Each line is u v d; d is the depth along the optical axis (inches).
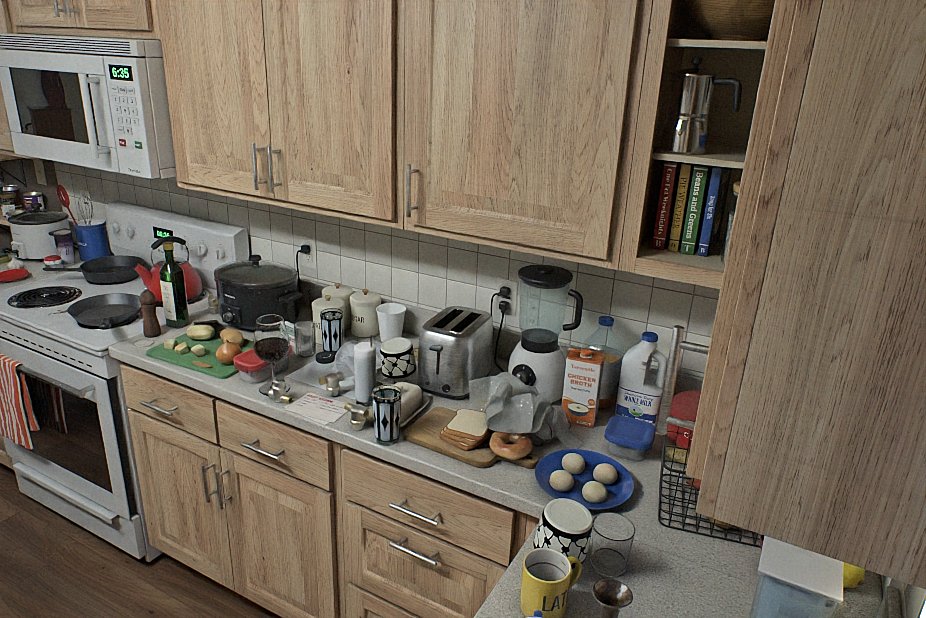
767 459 26.71
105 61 81.02
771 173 23.54
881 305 23.10
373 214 71.70
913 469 24.17
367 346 69.66
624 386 69.34
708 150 60.20
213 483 81.33
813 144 22.65
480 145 63.11
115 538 96.09
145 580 94.33
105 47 80.73
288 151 75.05
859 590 49.24
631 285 73.34
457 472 60.96
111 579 94.26
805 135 22.69
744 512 27.86
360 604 74.27
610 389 71.99
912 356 23.10
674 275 58.54
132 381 83.34
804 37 21.86
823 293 23.88
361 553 71.52
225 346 77.48
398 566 69.29
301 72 70.77
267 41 71.69
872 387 24.02
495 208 64.60
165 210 108.14
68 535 102.14
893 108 21.27
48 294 97.24
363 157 70.26
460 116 63.23
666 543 53.18
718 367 27.59
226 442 77.48
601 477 59.29
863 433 24.64
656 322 73.22
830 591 35.98
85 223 110.46
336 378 72.10
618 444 63.26
